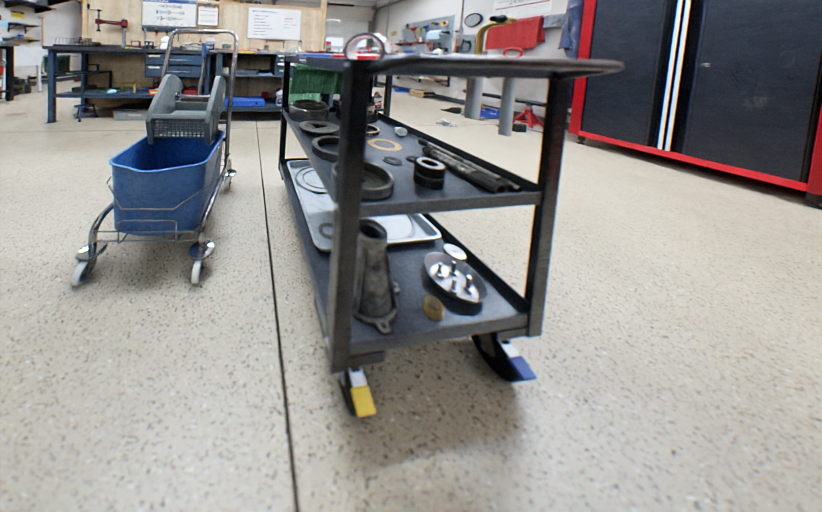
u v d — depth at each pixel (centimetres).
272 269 69.8
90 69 240.0
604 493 34.8
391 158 62.2
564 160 154.3
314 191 87.8
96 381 44.7
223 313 57.1
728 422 42.2
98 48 196.1
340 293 38.9
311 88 115.7
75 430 38.9
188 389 44.1
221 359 48.5
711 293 66.3
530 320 45.4
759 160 120.4
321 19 273.5
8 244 74.9
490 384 46.1
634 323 57.9
